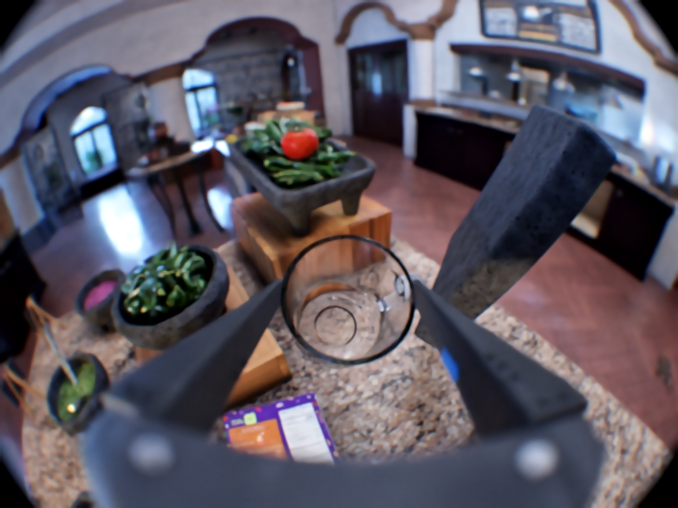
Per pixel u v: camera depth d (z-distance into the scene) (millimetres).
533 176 155
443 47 3036
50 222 3428
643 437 138
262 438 271
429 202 2856
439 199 2907
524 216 150
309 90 5249
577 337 1235
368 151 4700
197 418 60
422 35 3008
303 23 4178
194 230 2693
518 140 250
